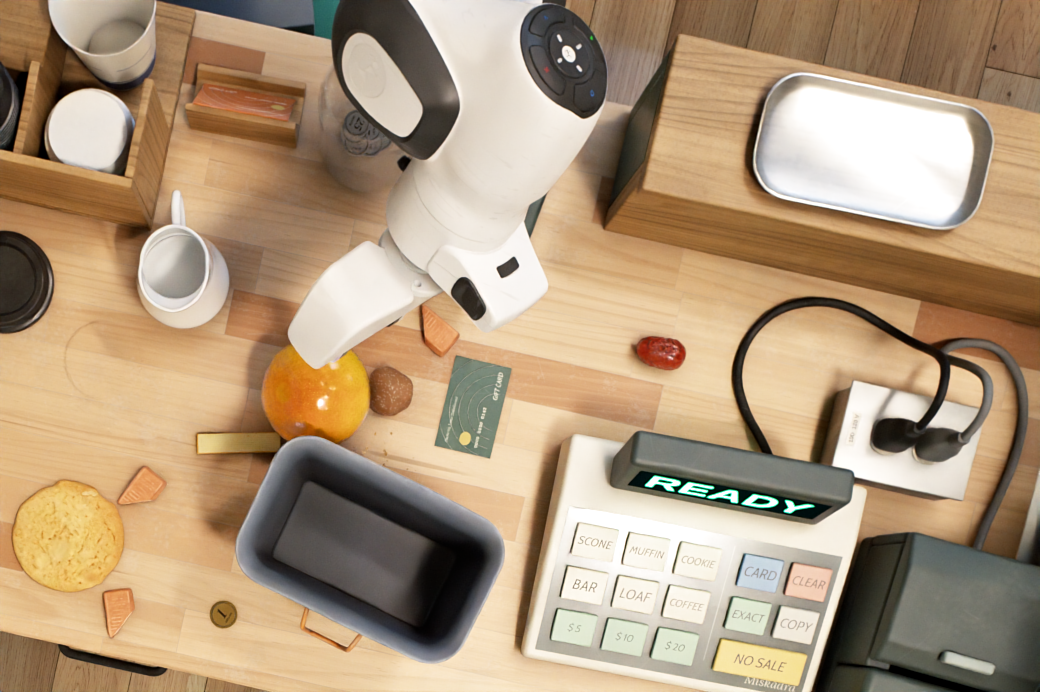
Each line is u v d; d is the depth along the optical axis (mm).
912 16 2060
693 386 1208
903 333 1180
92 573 1221
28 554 1223
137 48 1094
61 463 1226
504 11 792
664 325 1205
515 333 1208
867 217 1044
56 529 1220
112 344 1217
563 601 1187
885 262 1118
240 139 1201
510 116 798
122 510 1228
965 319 1199
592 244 1201
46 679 2168
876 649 1110
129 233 1209
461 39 799
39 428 1224
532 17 783
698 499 1141
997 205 1041
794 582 1164
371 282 944
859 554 1202
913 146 1036
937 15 2059
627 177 1126
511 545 1223
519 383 1212
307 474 1182
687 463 1085
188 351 1216
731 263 1199
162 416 1221
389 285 949
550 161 822
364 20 813
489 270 913
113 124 1114
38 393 1222
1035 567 1103
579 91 790
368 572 1224
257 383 1217
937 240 1044
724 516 1159
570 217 1200
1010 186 1040
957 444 1112
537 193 855
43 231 1211
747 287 1201
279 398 1132
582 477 1159
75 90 1189
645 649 1195
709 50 1037
